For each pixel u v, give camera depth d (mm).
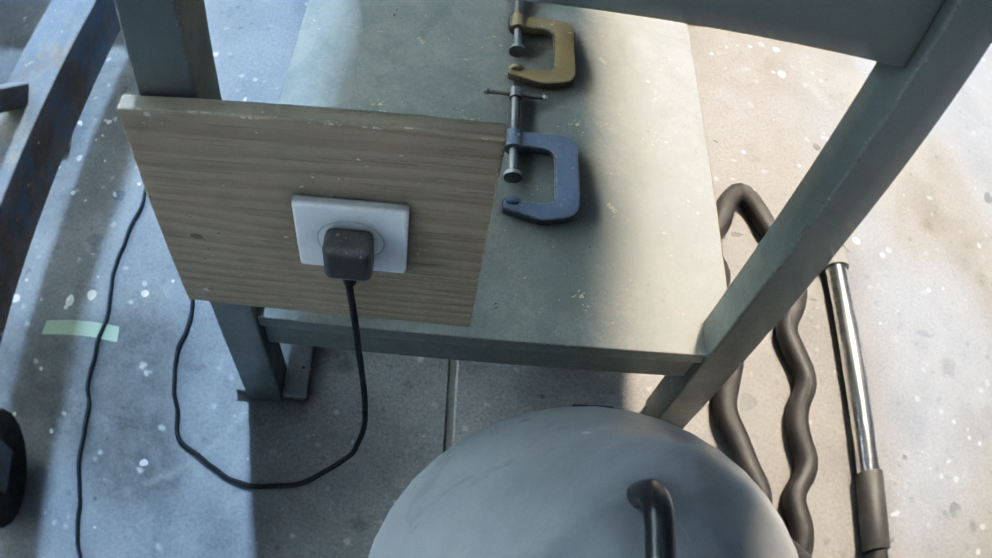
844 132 550
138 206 1061
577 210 862
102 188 1068
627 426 551
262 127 496
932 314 1150
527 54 1001
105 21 948
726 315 763
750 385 1045
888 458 1010
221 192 556
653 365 845
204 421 917
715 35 1412
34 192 812
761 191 1227
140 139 505
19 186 770
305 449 920
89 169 1082
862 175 544
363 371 749
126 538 822
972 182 1325
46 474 839
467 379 998
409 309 697
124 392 918
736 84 1349
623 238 871
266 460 905
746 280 720
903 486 989
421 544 501
